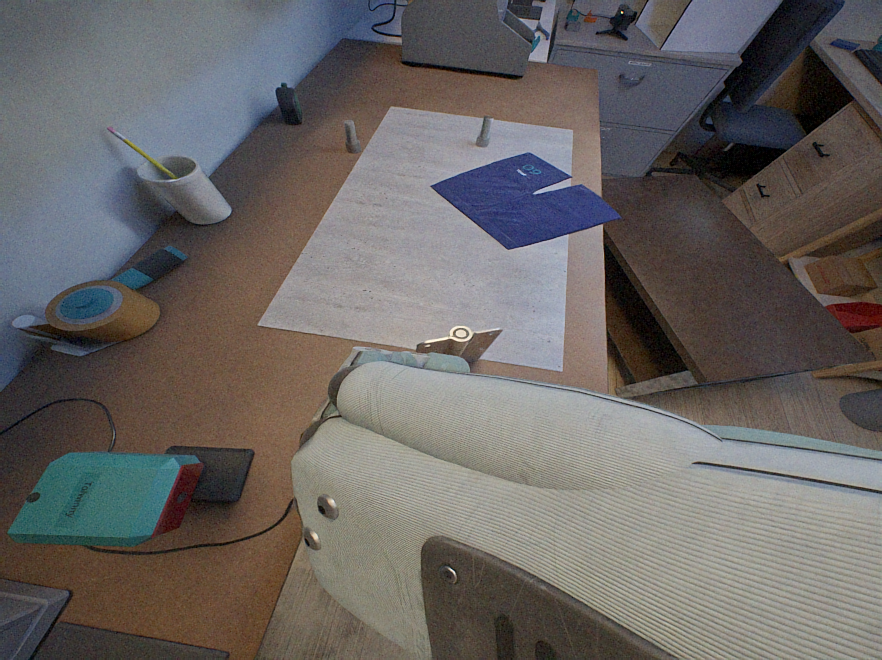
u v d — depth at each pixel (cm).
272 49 70.1
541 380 43.3
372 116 73.5
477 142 68.4
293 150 65.7
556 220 58.4
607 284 145.1
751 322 105.2
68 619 29.3
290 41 75.0
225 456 35.2
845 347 102.1
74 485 20.7
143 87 47.2
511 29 75.5
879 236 158.4
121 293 40.6
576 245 56.2
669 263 116.5
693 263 117.1
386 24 99.8
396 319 46.6
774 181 159.3
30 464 35.3
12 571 30.8
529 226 57.2
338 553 6.1
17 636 26.0
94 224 45.7
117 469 21.3
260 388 40.8
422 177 63.1
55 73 37.7
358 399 6.1
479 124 73.6
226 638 29.2
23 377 40.0
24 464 35.3
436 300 48.6
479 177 63.5
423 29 78.0
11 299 39.1
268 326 45.0
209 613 30.0
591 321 48.4
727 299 109.5
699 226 127.3
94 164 43.8
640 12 163.0
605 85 161.7
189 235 53.0
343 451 6.0
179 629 29.4
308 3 77.6
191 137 56.8
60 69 38.0
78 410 38.4
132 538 19.7
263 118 73.0
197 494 33.3
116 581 30.8
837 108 186.4
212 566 31.7
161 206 54.7
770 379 142.8
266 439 37.8
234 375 41.5
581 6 164.2
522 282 51.2
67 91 39.1
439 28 77.4
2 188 35.9
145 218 52.6
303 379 41.7
